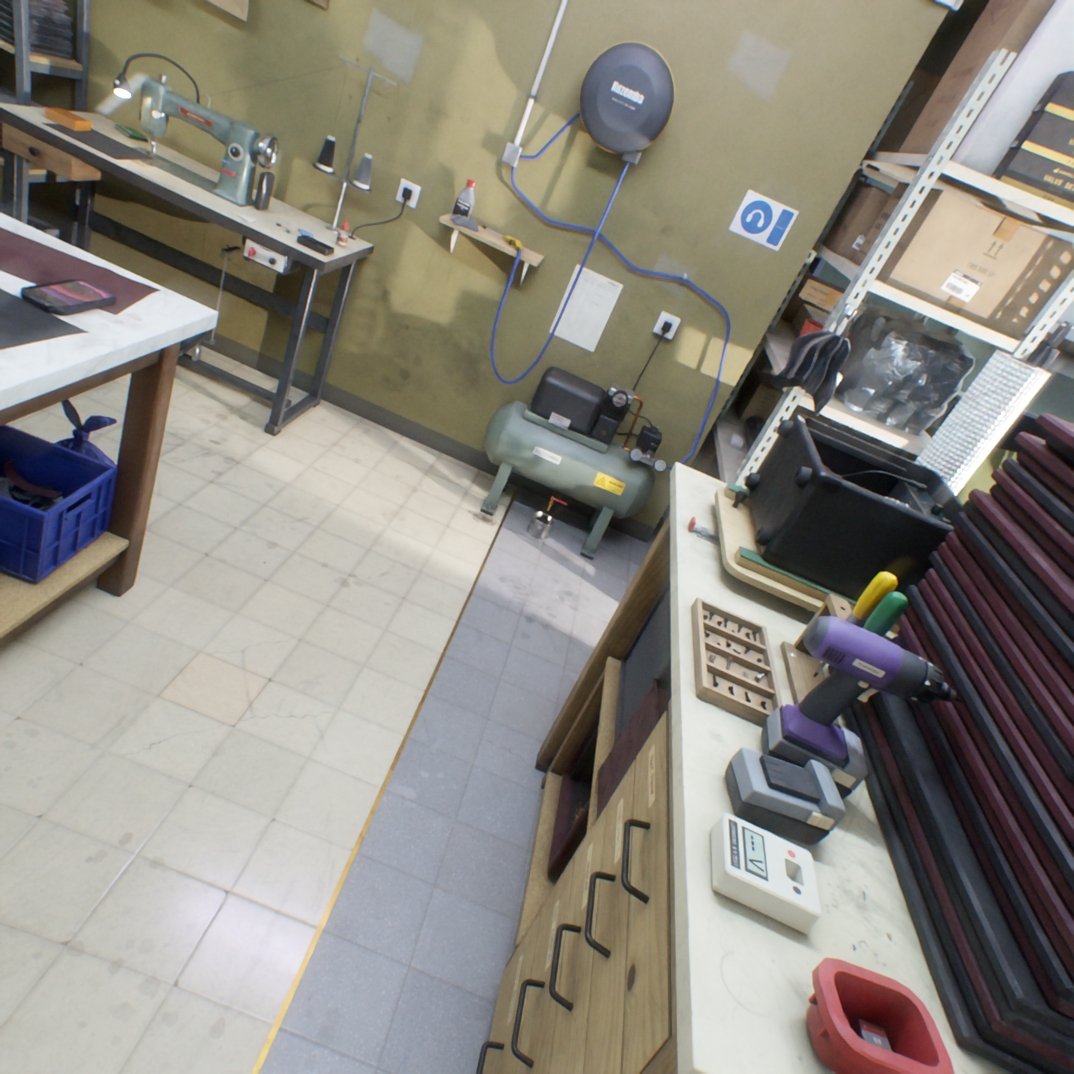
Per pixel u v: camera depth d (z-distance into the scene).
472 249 3.419
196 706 2.046
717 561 1.552
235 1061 1.452
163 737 1.936
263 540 2.726
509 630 2.833
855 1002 0.762
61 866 1.612
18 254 1.800
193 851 1.731
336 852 1.853
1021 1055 0.805
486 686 2.531
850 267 2.756
